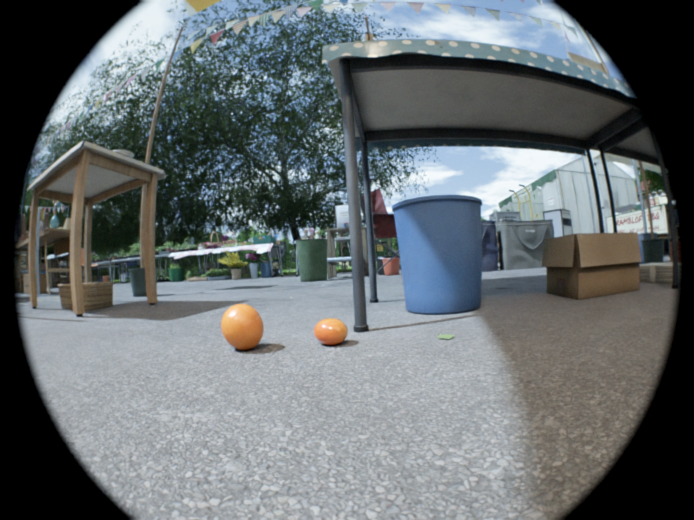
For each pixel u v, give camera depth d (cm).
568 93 67.8
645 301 48.5
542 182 609.8
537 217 936.0
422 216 78.3
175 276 644.3
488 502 11.8
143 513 9.4
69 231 228.3
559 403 21.1
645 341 26.4
